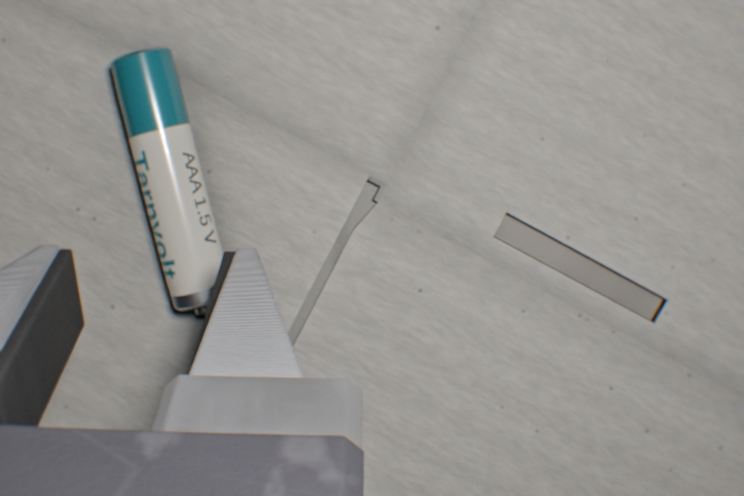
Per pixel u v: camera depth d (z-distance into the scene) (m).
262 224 0.157
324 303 0.158
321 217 0.156
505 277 0.156
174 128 0.146
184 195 0.146
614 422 0.158
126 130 0.156
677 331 0.155
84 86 0.155
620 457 0.158
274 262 0.157
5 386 0.103
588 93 0.151
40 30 0.155
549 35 0.150
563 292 0.156
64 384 0.162
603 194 0.153
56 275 0.121
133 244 0.158
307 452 0.065
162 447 0.065
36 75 0.155
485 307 0.156
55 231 0.159
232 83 0.154
